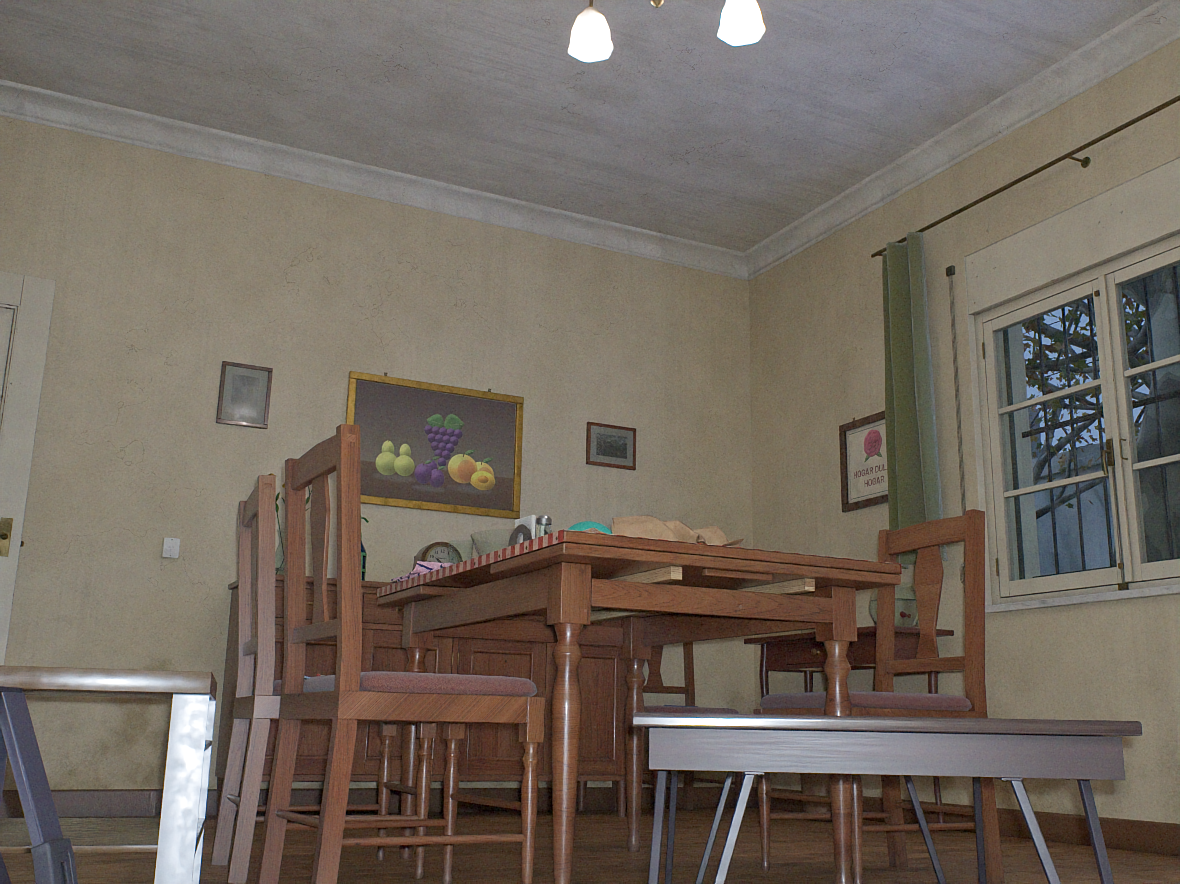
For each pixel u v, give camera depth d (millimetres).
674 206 5865
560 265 5980
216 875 2844
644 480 5947
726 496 6154
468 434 5548
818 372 5843
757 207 5858
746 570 2627
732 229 6120
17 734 1284
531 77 4728
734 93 4817
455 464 5487
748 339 6432
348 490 2392
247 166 5317
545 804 5340
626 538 2500
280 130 5190
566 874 2419
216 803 4711
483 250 5795
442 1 4244
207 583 4882
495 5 4262
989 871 2977
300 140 5275
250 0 4260
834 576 2730
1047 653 4369
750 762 1667
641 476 5943
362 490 5257
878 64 4589
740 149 5279
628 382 6023
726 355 6342
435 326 5594
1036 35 4379
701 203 5826
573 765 2468
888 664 3420
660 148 5284
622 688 5129
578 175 5556
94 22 4413
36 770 1297
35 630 4556
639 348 6096
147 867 2974
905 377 5075
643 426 6010
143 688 1969
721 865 1637
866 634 4755
